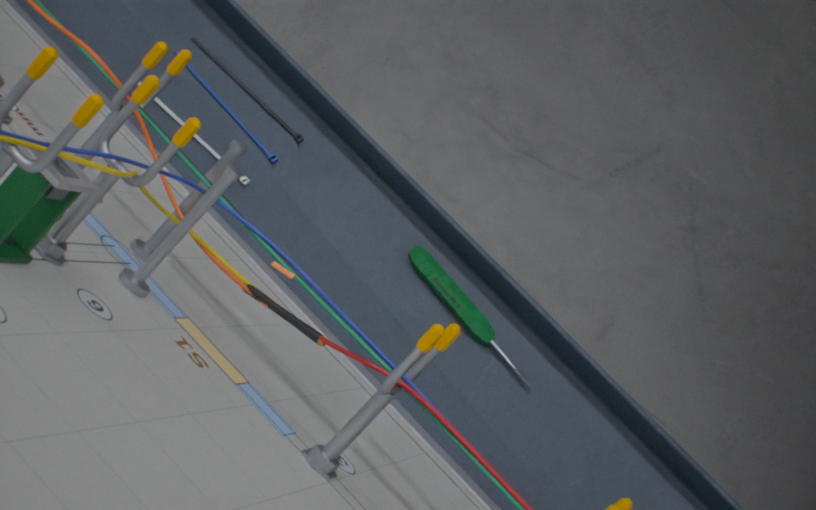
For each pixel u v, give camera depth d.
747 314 1.872
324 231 1.093
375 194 1.105
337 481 0.803
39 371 0.657
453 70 1.959
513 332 1.077
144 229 0.890
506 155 1.924
